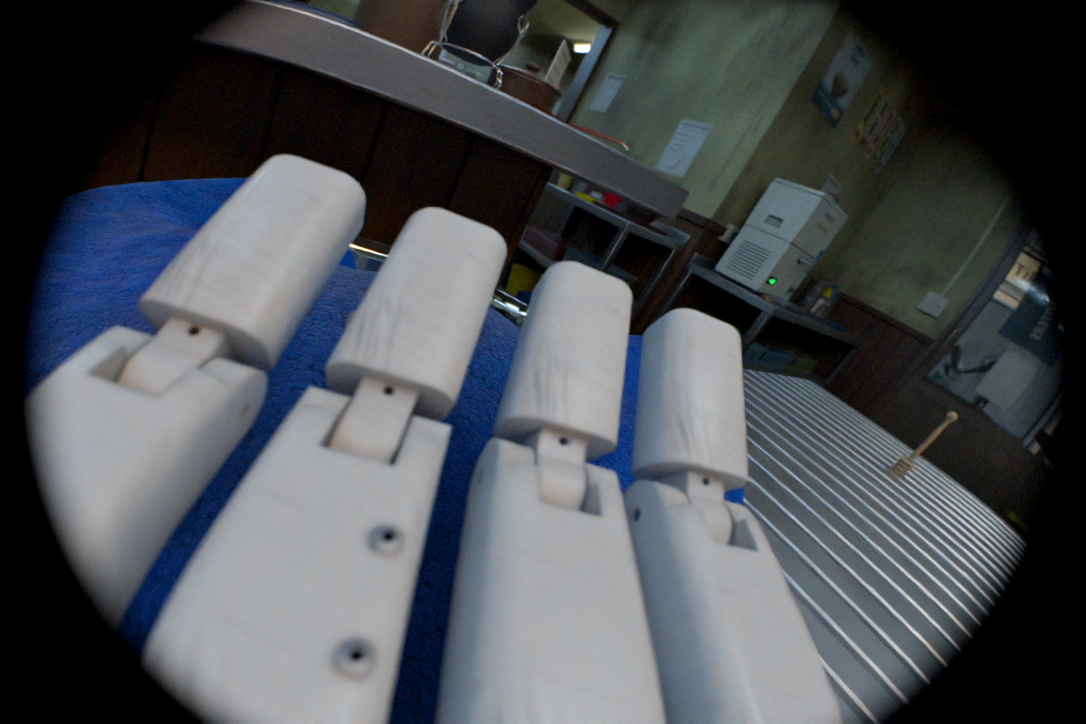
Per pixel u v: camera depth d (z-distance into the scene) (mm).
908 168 2373
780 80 1676
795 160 1925
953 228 2194
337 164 426
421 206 497
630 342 211
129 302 100
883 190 2442
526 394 51
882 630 230
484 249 57
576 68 5254
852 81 1751
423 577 61
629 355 203
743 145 1808
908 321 2378
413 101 310
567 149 393
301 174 51
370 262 226
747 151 1793
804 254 1864
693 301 2254
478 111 337
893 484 481
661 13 2185
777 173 1927
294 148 397
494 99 336
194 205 170
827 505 359
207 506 57
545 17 3865
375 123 417
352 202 54
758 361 2205
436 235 55
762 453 401
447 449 80
